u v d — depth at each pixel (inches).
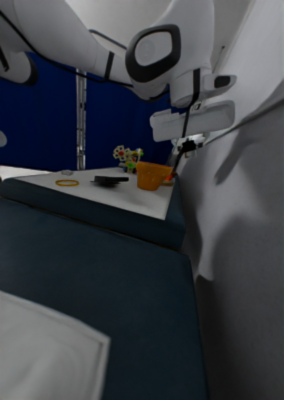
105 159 55.41
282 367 3.49
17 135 45.47
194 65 9.55
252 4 52.28
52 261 5.66
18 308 2.92
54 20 9.23
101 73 13.43
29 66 13.55
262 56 15.58
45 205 13.76
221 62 85.06
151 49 9.11
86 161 53.02
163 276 5.75
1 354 2.05
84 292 4.65
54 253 6.08
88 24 73.81
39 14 8.90
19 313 2.80
